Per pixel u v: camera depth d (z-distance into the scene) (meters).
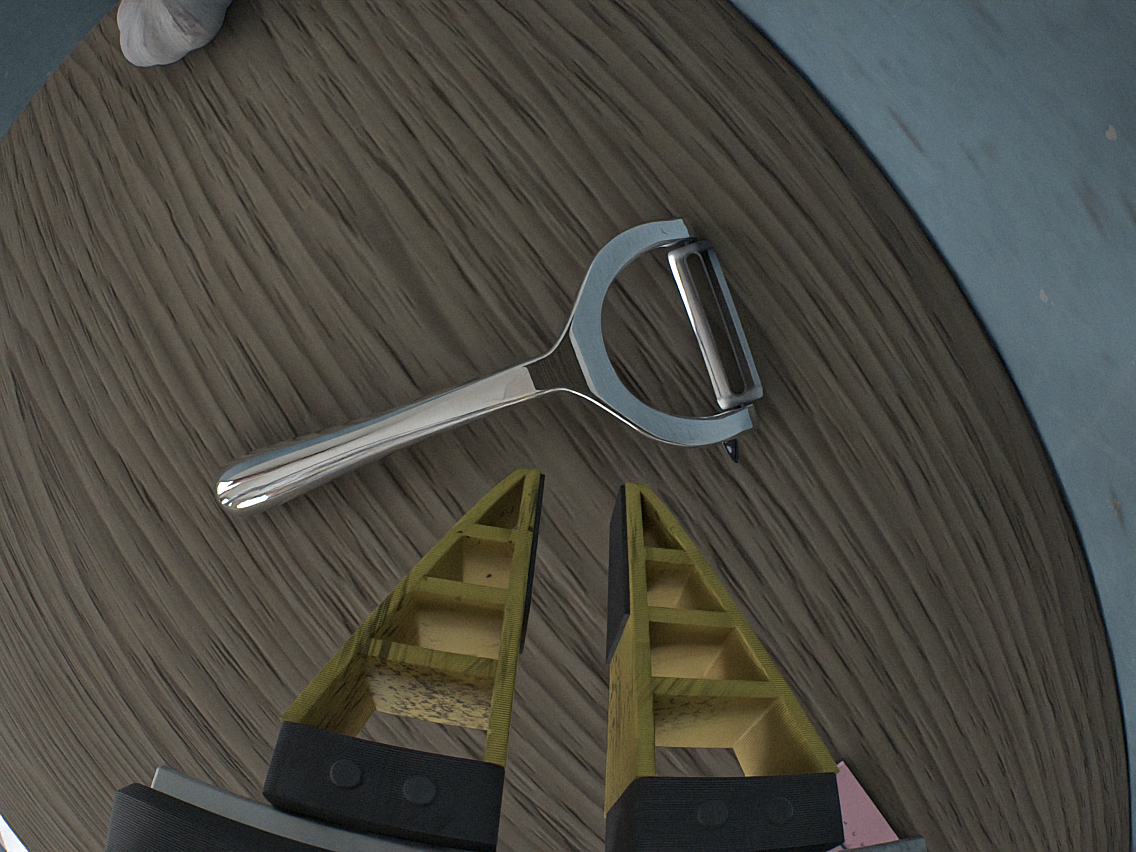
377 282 0.183
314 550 0.186
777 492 0.183
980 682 0.184
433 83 0.181
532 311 0.183
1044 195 0.119
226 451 0.185
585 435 0.183
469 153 0.181
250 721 0.188
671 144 0.180
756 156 0.180
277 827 0.064
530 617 0.185
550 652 0.186
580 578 0.185
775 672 0.091
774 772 0.088
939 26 0.111
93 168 0.183
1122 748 0.184
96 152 0.183
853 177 0.180
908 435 0.182
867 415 0.182
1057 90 0.091
